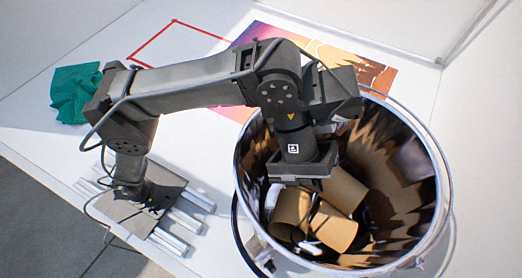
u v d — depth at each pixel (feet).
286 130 1.169
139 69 1.069
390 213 1.452
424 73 3.286
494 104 1.755
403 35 3.375
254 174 1.609
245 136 1.298
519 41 1.819
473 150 1.743
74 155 2.613
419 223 1.141
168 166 2.559
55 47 3.252
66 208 4.953
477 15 2.769
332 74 1.011
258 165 1.654
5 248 4.566
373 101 1.417
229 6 4.023
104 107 1.007
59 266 4.424
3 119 2.840
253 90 0.932
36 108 2.925
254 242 1.555
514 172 1.287
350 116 1.053
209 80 0.854
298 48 0.957
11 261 4.458
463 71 2.596
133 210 2.207
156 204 2.174
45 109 2.919
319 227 1.635
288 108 0.972
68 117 2.819
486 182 1.459
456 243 1.466
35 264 4.437
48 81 3.146
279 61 0.852
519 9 2.044
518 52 1.765
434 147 2.414
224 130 2.793
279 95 0.907
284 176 1.254
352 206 1.620
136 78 1.031
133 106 1.008
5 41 2.793
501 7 2.413
